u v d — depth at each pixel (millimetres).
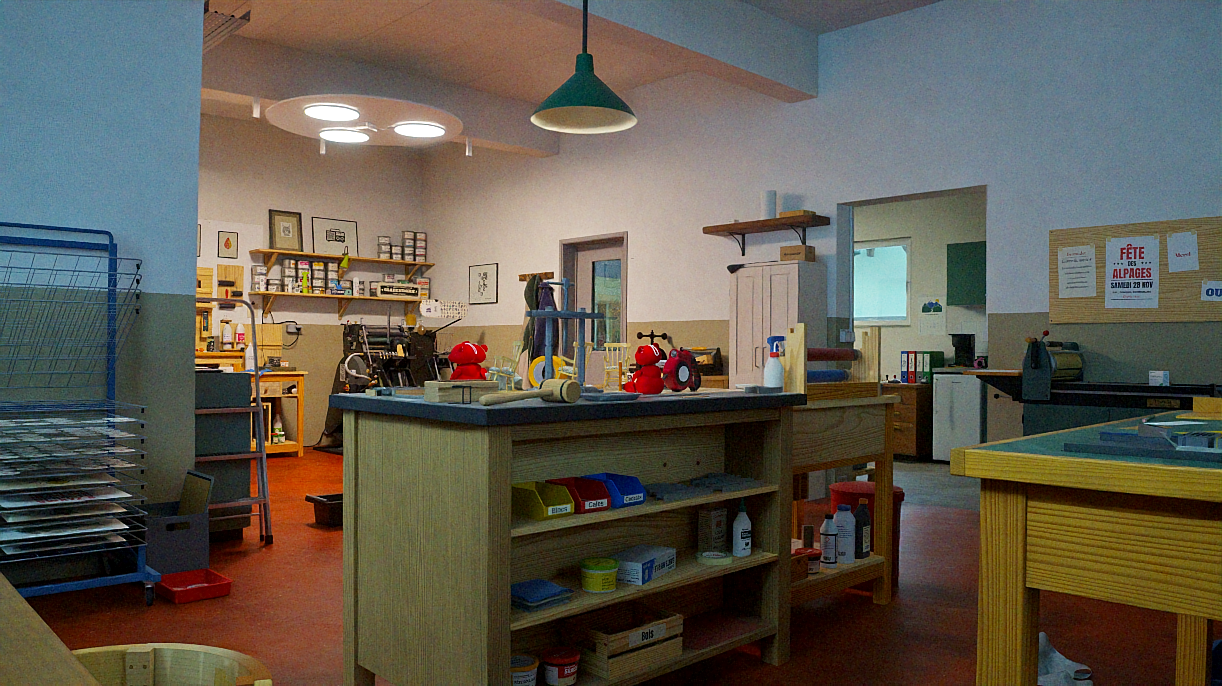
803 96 6379
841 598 3703
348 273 9596
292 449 8332
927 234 8992
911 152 5872
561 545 2591
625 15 5022
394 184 9985
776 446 2912
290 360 9141
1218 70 4577
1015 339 5365
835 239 6289
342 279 9547
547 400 2313
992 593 1237
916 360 8737
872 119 6082
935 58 5749
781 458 2904
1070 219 5135
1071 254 5115
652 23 5177
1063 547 1173
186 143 4209
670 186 7438
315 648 3011
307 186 9263
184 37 4195
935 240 8929
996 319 5451
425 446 2305
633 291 7740
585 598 2369
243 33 6299
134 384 4051
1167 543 1082
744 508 2885
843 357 3486
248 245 8809
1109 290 4962
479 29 6292
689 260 7278
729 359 6494
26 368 3740
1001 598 1228
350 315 9614
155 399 4116
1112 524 1129
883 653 3015
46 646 242
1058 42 5183
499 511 2108
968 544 4753
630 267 7769
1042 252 5251
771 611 2917
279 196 9051
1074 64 5117
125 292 4023
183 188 4202
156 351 4119
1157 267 4782
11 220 3697
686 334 7293
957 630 3263
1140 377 4854
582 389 2502
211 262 8554
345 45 6599
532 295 8617
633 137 7760
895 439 8510
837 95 6284
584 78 2721
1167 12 4754
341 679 2730
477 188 9441
